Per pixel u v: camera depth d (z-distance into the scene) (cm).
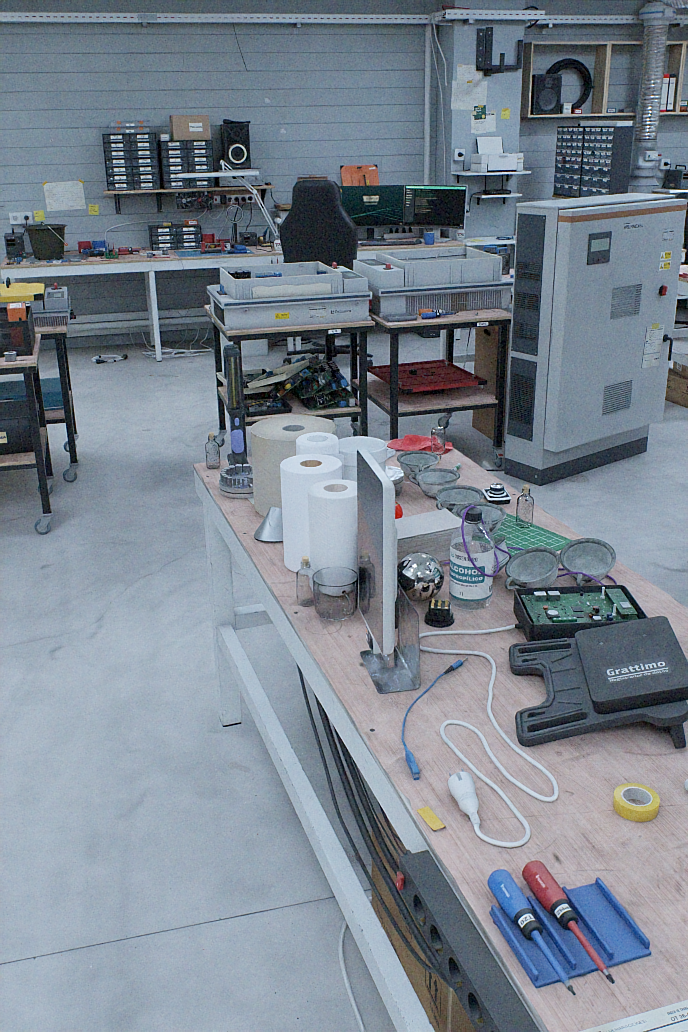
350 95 797.8
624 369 492.7
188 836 255.5
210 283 824.9
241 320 467.8
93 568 410.5
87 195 776.5
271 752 235.8
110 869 244.7
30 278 788.4
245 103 780.5
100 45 740.5
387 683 168.4
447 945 118.9
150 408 638.8
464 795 136.9
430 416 610.7
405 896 132.2
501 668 173.2
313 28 772.7
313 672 180.4
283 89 783.8
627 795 139.2
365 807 189.4
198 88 768.0
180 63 758.4
